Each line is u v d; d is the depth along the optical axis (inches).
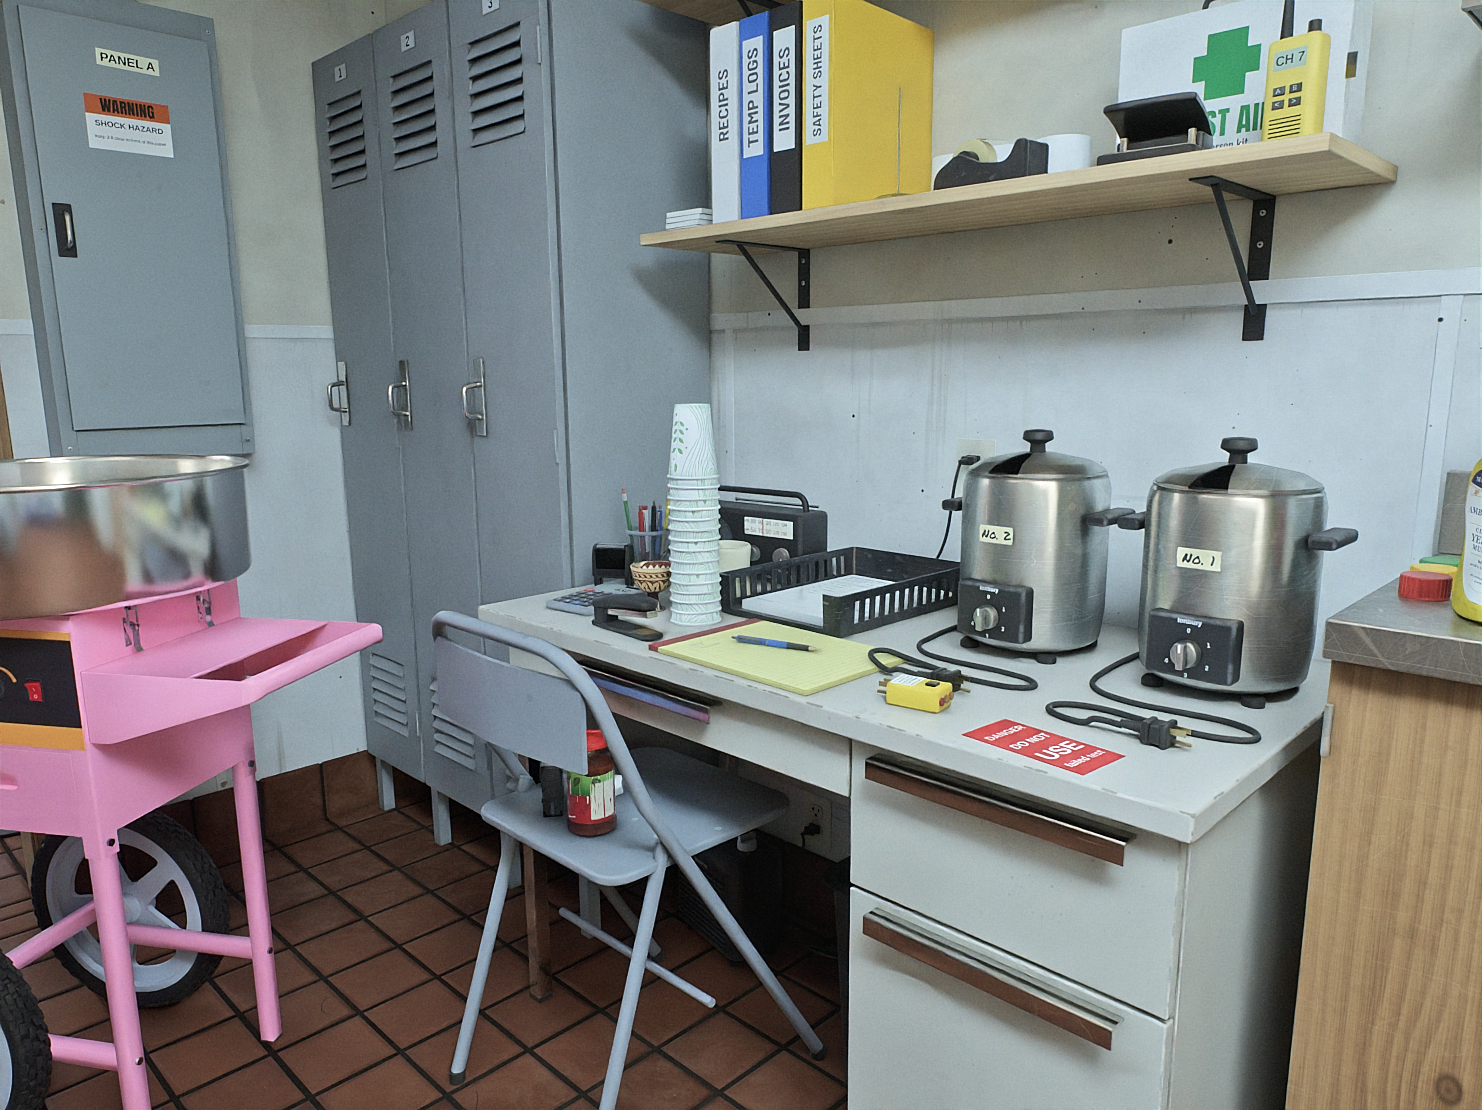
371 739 102.70
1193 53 49.94
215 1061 67.10
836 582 70.25
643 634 58.36
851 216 58.26
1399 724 36.18
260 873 66.99
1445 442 48.66
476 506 82.65
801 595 66.35
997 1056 43.55
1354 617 36.57
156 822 69.66
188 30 82.44
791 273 75.67
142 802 56.90
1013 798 40.85
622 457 77.23
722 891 75.81
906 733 43.59
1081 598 52.61
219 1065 66.71
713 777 67.31
